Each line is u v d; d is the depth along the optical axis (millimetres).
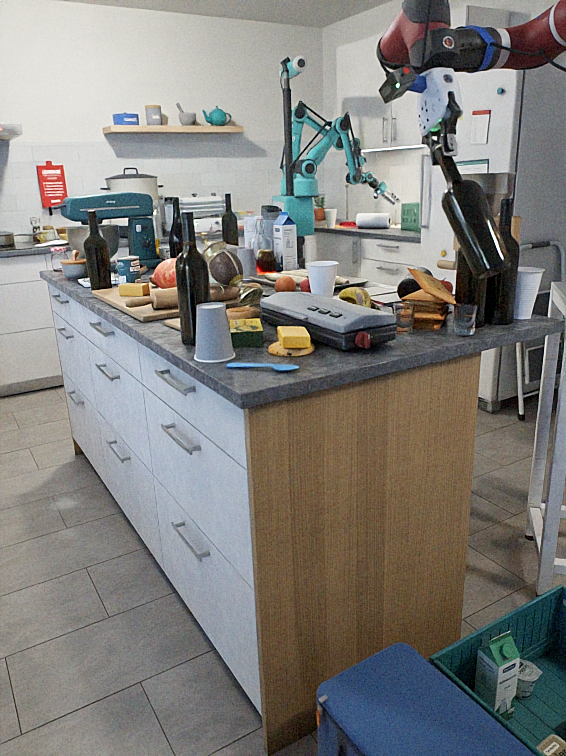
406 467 1389
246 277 2275
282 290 1896
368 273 4028
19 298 3682
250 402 1098
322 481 1266
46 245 3734
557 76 2883
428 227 3407
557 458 1719
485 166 2993
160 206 4438
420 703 1185
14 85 3894
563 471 1726
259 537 1217
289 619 1321
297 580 1303
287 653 1346
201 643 1753
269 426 1159
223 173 4762
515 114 2808
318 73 4967
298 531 1268
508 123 2837
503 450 2880
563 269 3219
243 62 4622
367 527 1374
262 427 1151
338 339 1315
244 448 1173
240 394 1085
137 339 1577
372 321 1321
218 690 1590
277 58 4753
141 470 1907
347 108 4262
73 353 2514
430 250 3428
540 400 2009
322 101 5051
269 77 4760
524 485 2557
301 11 4367
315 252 4519
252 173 4887
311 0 4100
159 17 4234
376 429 1308
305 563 1302
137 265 2017
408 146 3906
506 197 1500
